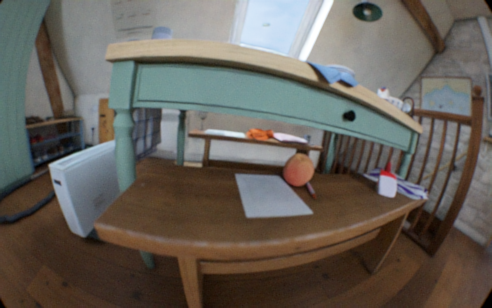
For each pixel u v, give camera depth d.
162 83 0.290
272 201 0.278
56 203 0.461
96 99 1.337
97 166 0.493
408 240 0.556
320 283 0.435
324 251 0.399
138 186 0.246
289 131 1.847
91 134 1.429
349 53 1.082
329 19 0.846
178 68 0.287
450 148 0.668
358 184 0.408
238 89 0.320
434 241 0.355
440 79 0.686
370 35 0.861
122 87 0.256
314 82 0.316
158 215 0.187
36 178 0.505
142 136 0.582
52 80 0.754
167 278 0.402
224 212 0.227
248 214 0.229
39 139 0.630
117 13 0.666
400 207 0.254
